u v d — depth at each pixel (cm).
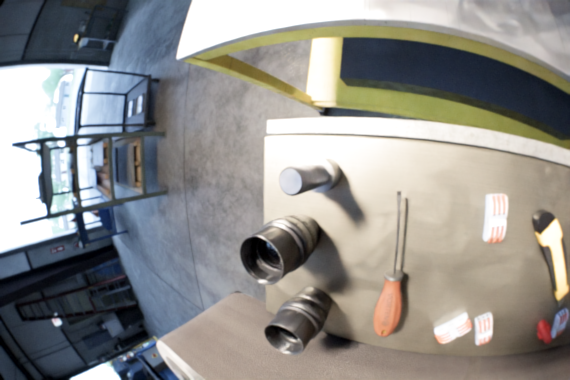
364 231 18.4
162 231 202.6
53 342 168.2
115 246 367.3
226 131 133.6
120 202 140.3
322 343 21.0
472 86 43.2
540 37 6.4
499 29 9.7
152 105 183.8
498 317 11.7
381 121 16.8
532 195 9.9
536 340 7.8
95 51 256.7
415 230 16.1
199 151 149.8
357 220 18.6
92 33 228.5
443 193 14.6
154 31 179.5
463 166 13.4
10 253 120.3
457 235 14.2
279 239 15.2
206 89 138.7
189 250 178.6
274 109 114.1
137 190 168.1
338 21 18.8
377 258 18.1
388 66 55.5
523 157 10.2
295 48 101.8
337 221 19.6
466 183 13.4
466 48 15.2
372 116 90.2
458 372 12.1
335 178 17.3
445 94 51.2
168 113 167.7
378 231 17.8
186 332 20.8
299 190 13.6
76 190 105.9
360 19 17.4
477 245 13.3
